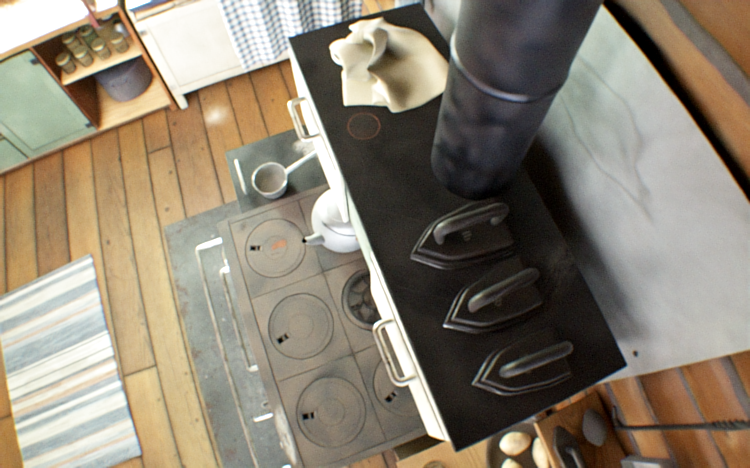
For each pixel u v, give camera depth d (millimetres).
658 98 524
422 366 666
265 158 1602
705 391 630
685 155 513
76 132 2411
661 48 522
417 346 677
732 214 468
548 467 1182
